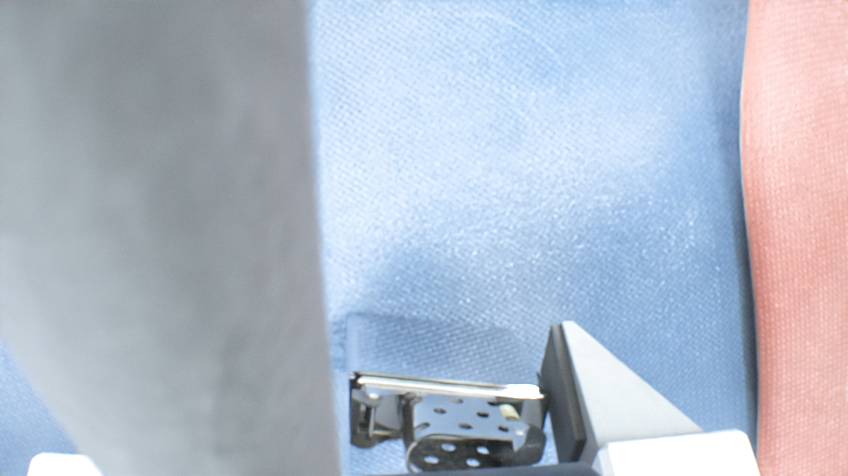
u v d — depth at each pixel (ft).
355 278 0.525
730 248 0.554
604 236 0.539
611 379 0.408
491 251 0.532
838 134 0.536
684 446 0.354
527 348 0.552
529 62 0.505
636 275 0.549
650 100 0.520
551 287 0.543
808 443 0.600
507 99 0.509
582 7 0.500
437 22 0.492
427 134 0.508
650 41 0.511
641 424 0.380
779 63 0.502
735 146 0.536
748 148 0.517
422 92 0.501
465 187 0.519
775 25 0.488
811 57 0.514
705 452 0.351
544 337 0.552
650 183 0.534
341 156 0.505
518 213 0.528
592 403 0.393
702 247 0.551
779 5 0.484
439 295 0.535
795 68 0.510
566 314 0.550
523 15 0.497
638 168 0.531
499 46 0.500
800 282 0.558
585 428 0.394
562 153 0.522
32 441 0.525
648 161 0.530
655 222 0.542
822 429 0.600
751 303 0.567
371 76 0.495
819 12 0.507
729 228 0.550
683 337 0.566
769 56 0.495
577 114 0.517
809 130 0.529
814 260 0.556
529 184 0.524
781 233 0.544
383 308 0.532
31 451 0.527
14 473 0.529
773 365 0.569
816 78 0.520
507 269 0.536
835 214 0.551
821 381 0.586
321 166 0.505
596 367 0.416
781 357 0.569
